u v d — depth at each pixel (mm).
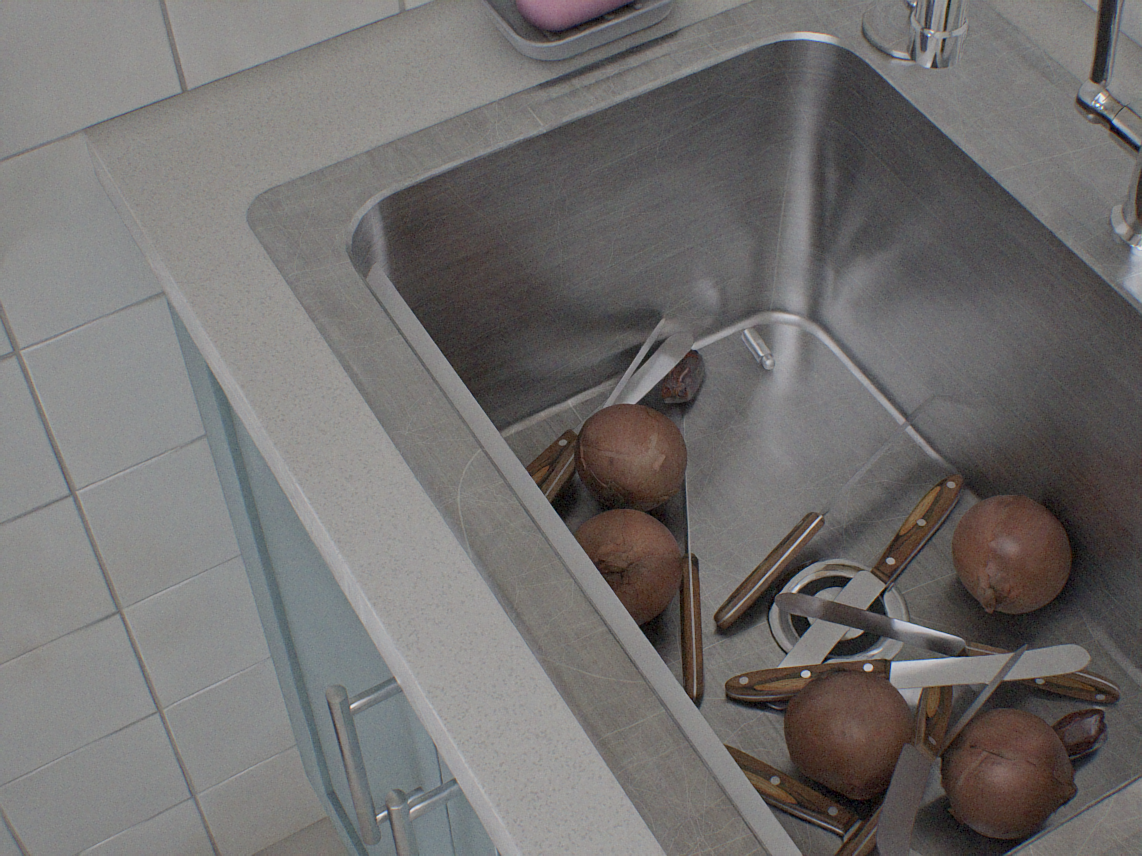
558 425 1247
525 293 1167
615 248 1185
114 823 1616
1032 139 1066
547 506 949
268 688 1600
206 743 1607
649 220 1184
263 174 1064
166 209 1047
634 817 786
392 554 881
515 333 1187
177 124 1096
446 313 1141
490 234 1116
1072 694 1091
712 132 1162
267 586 1379
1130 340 993
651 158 1148
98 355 1226
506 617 856
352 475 914
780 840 821
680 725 816
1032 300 1060
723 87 1140
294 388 954
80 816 1581
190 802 1658
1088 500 1086
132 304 1213
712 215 1214
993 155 1057
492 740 813
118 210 1094
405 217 1070
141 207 1048
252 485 1276
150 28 1071
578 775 800
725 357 1284
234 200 1050
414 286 1110
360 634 1111
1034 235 1035
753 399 1258
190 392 1297
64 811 1564
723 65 1128
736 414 1249
